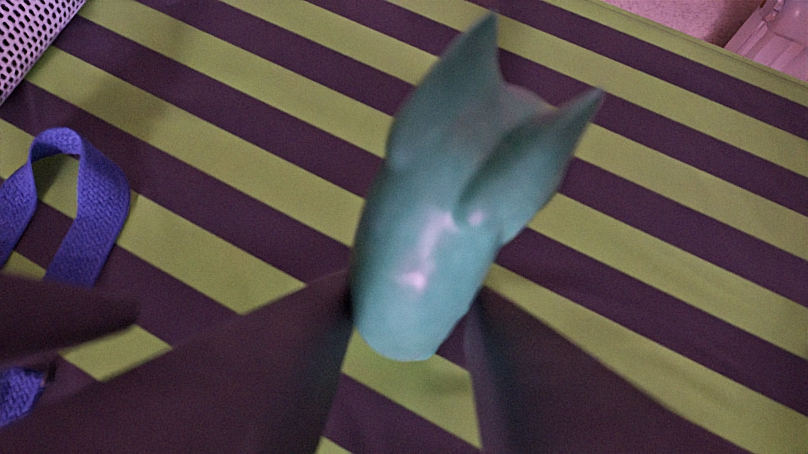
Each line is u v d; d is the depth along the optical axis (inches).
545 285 8.08
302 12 10.47
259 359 2.79
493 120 3.07
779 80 10.26
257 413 2.30
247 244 8.16
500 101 3.15
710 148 9.42
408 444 6.97
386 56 10.04
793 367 7.67
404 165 3.06
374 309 3.49
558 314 7.88
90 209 8.13
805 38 15.87
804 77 16.88
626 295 8.07
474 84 3.03
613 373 3.05
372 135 9.20
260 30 10.20
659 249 8.45
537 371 2.98
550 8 10.85
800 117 9.85
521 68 10.06
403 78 9.81
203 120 9.18
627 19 10.82
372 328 3.72
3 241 7.93
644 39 10.58
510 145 2.88
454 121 2.99
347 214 8.48
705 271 8.31
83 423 2.06
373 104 9.51
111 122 9.07
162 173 8.66
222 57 9.85
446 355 7.53
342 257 8.14
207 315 7.63
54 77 9.46
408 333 3.54
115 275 7.84
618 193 8.89
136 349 7.36
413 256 3.13
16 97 9.23
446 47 10.22
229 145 8.97
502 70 10.02
